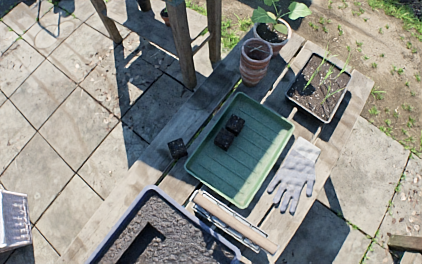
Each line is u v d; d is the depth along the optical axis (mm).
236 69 838
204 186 712
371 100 1448
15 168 1403
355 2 1731
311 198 684
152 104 1501
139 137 1434
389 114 1412
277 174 706
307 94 750
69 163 1398
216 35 1322
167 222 620
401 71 1518
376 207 1225
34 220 1289
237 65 843
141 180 726
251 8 1740
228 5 1761
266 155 731
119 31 1719
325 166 713
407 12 1666
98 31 1744
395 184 1260
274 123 763
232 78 826
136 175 731
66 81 1599
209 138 751
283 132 752
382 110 1423
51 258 1213
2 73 1672
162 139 766
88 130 1464
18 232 1166
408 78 1502
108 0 1856
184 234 608
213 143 749
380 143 1349
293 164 706
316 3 1752
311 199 683
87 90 1562
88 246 664
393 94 1461
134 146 1415
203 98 804
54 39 1748
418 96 1450
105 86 1564
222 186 707
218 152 741
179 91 1521
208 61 1586
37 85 1607
